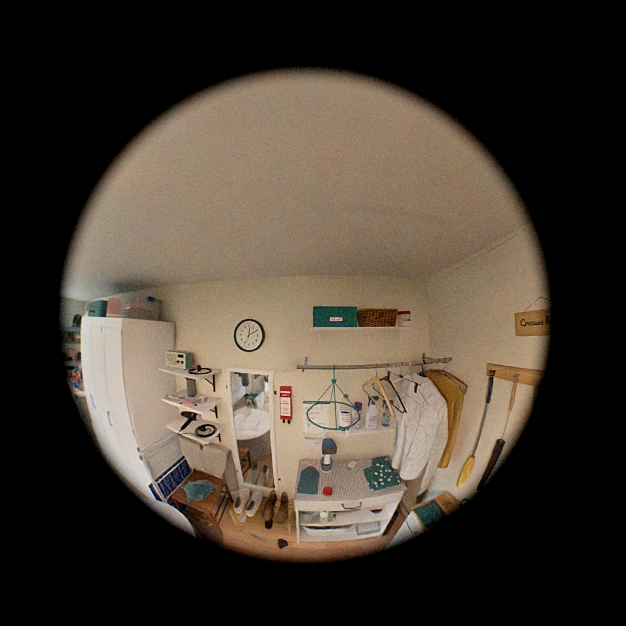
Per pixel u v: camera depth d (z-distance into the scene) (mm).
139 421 644
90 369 658
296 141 234
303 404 1039
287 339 1106
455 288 755
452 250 600
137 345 769
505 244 352
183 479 778
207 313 1177
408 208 410
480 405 474
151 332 907
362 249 733
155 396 858
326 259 869
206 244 651
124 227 366
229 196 388
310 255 824
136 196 262
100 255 462
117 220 311
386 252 740
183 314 1196
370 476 723
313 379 1059
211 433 893
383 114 144
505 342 393
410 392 818
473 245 502
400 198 376
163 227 458
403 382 932
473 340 608
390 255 767
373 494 566
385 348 1047
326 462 836
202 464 915
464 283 675
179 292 1227
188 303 1204
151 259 693
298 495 615
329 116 170
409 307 1067
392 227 530
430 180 276
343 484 690
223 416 1066
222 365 1117
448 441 513
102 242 376
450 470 490
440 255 677
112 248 457
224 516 681
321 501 591
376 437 964
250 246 713
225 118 153
